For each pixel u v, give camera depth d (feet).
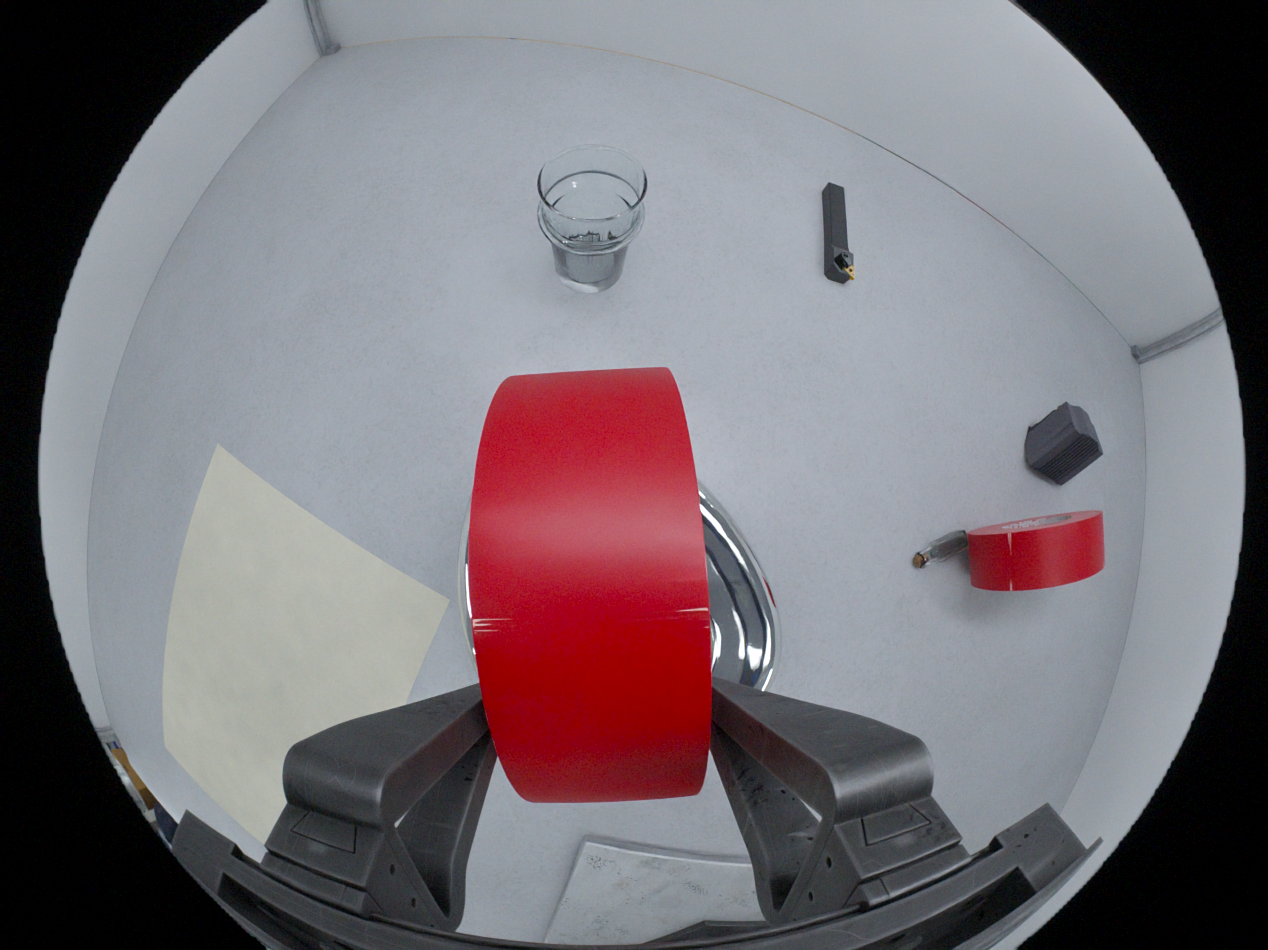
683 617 0.325
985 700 1.345
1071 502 1.498
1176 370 1.347
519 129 1.423
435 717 0.283
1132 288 1.368
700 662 0.324
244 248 1.256
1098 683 1.429
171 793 0.888
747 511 1.332
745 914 1.115
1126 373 1.691
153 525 1.093
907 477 1.404
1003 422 1.487
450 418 1.274
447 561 1.226
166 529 1.103
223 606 1.111
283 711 1.096
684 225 1.429
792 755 0.240
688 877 1.124
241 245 1.256
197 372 1.185
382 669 1.163
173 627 1.060
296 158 1.322
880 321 1.466
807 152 1.543
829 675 1.298
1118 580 1.506
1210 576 0.837
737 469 1.343
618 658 0.321
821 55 1.265
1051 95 0.783
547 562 0.328
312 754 0.185
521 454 0.366
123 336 1.085
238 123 1.192
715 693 0.375
